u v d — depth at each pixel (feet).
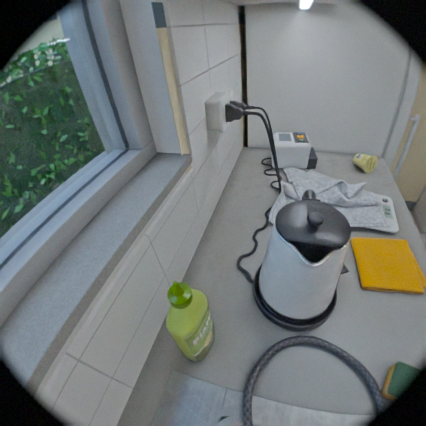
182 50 1.301
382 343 1.274
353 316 1.436
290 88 2.737
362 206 2.127
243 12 2.617
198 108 1.664
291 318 1.389
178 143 1.546
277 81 2.727
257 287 1.624
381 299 1.493
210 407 1.138
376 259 1.703
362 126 2.756
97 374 0.936
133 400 1.189
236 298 1.636
